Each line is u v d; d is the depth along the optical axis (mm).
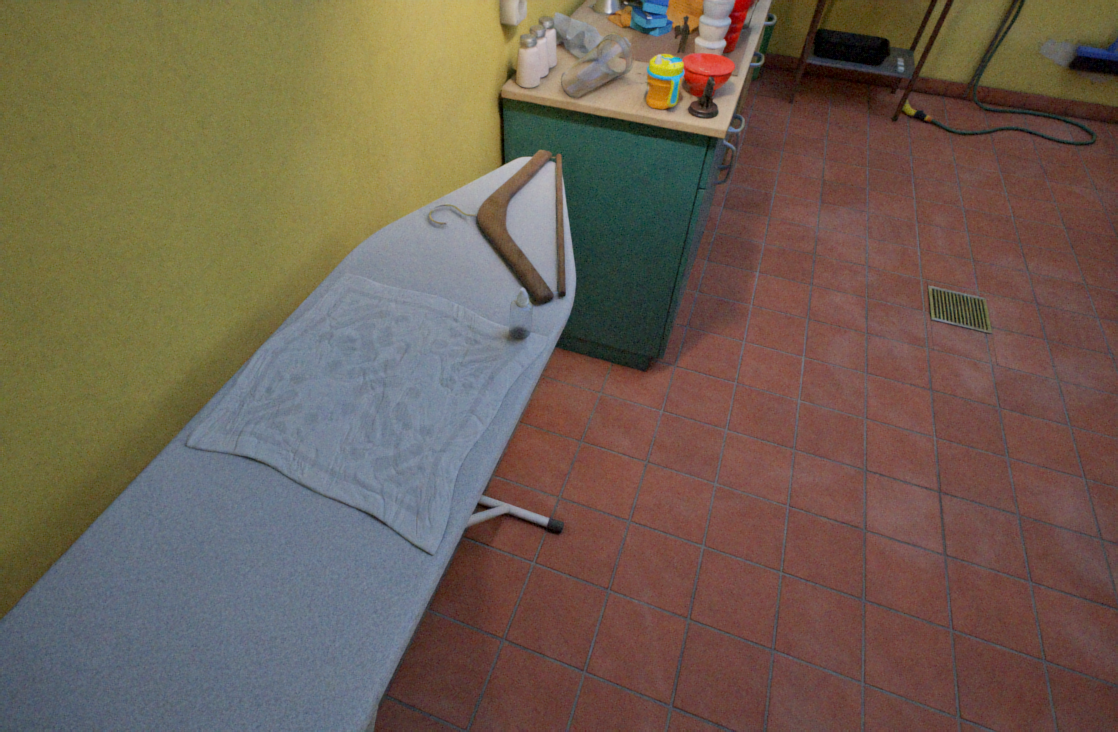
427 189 1265
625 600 1485
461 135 1346
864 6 3279
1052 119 3266
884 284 2310
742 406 1898
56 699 542
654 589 1504
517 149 1559
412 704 1324
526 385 800
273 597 606
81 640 575
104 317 653
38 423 616
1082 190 2791
